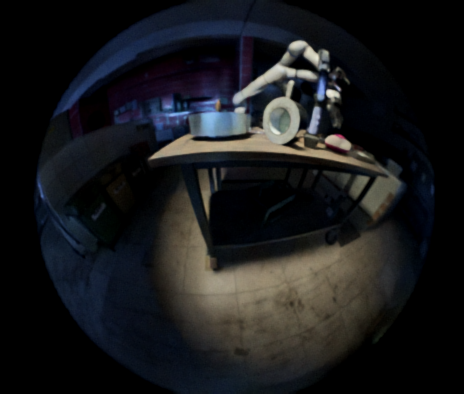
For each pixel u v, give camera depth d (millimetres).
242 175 1903
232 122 262
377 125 1444
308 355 207
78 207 379
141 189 1321
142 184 1343
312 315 445
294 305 532
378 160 1567
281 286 654
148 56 881
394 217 1025
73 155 374
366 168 274
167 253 825
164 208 1247
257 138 342
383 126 1232
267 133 309
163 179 1800
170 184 1668
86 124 1181
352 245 826
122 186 941
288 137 251
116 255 693
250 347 338
